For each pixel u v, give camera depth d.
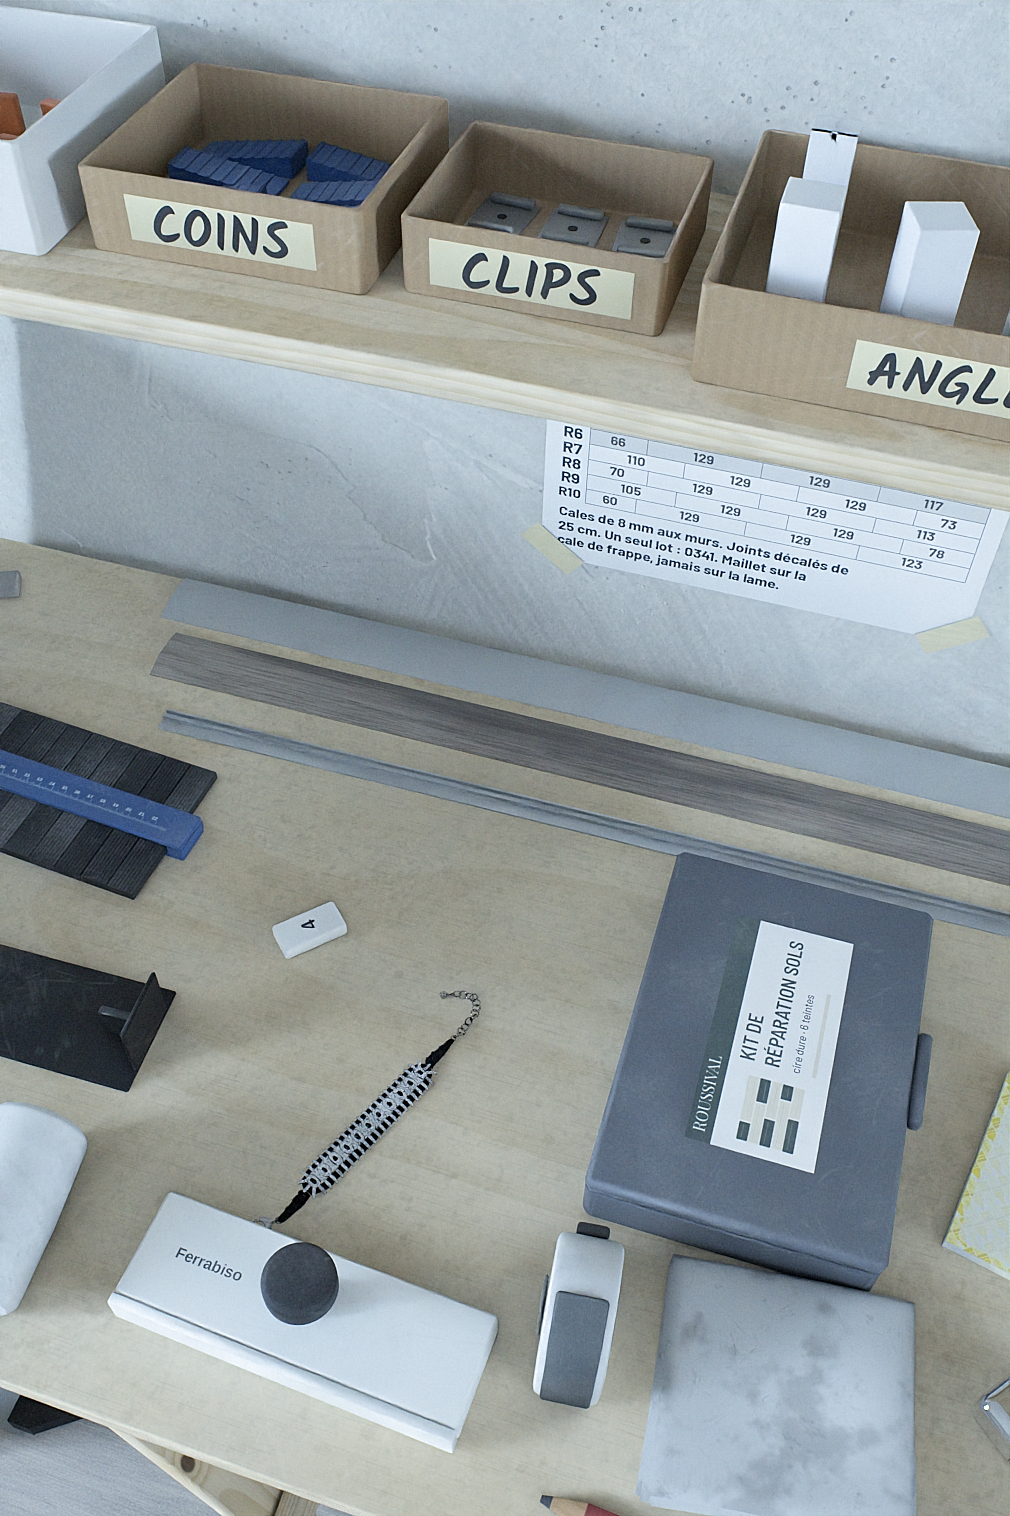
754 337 0.597
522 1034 0.821
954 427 0.599
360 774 0.950
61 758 0.943
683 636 0.994
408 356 0.633
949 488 0.594
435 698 0.994
